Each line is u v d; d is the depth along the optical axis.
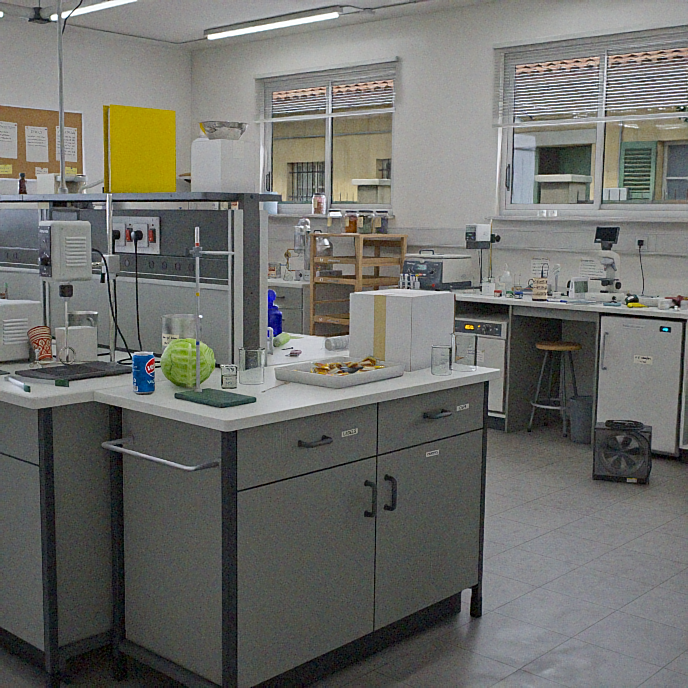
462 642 3.312
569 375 6.998
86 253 3.123
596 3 6.671
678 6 6.291
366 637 3.168
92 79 8.794
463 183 7.535
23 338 3.406
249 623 2.672
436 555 3.292
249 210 3.288
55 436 2.854
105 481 2.998
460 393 3.305
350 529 2.949
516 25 7.105
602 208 6.854
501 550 4.245
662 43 6.347
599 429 5.380
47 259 3.052
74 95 8.676
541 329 6.801
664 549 4.283
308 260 8.049
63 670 2.971
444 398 3.240
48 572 2.848
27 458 2.869
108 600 3.048
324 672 3.031
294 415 2.682
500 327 6.580
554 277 7.070
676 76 6.315
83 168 8.793
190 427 2.698
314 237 7.687
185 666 2.808
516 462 5.801
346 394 2.897
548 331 6.873
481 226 6.971
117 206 4.769
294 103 8.618
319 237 8.019
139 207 9.299
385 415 3.020
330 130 8.511
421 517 3.209
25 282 4.192
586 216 6.908
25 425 2.861
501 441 6.350
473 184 7.474
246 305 3.319
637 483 5.344
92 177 8.891
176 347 2.919
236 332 3.298
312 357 3.660
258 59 8.941
